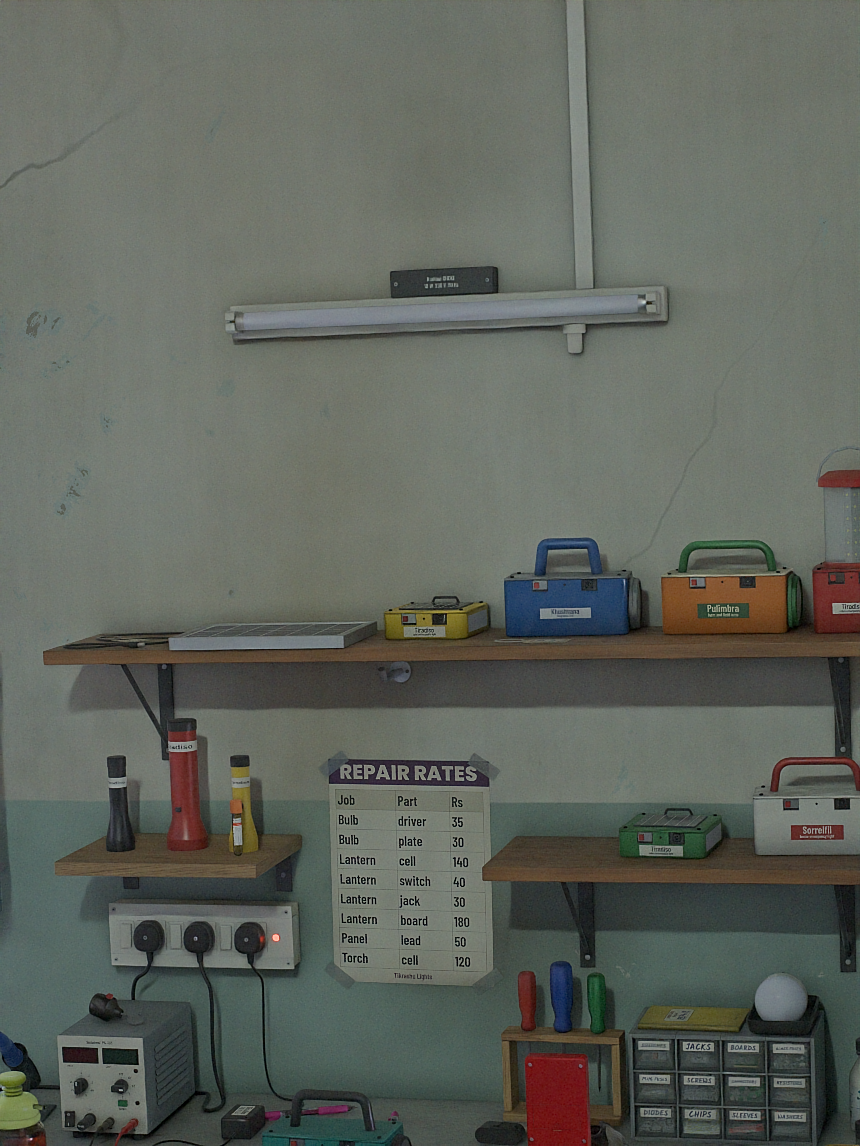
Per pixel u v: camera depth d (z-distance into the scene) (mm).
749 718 3454
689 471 3444
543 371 3482
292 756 3622
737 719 3459
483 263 3489
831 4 3341
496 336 3493
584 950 3527
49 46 3616
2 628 3715
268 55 3537
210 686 3643
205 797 3660
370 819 3600
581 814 3525
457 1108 3556
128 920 3661
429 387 3523
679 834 3338
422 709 3568
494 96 3464
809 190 3371
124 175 3606
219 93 3560
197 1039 3697
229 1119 3449
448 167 3489
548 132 3450
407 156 3502
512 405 3497
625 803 3508
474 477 3519
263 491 3597
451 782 3566
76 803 3711
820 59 3352
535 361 3483
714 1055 3418
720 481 3435
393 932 3607
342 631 3419
